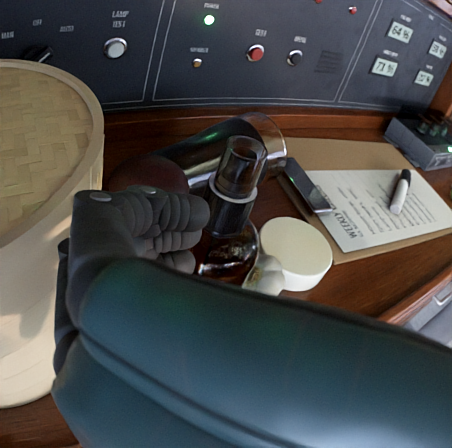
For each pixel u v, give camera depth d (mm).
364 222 433
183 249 136
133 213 95
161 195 106
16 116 166
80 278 54
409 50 583
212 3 363
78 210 80
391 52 565
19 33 277
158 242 126
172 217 108
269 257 302
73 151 160
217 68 438
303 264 328
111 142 425
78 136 169
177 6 347
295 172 449
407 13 505
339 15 454
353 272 373
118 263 54
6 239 110
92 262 57
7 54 286
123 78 384
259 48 438
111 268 52
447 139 619
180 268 142
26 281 128
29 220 119
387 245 416
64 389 54
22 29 276
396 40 543
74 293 54
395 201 467
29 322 144
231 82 466
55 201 129
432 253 438
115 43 340
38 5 267
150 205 102
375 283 369
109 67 365
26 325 143
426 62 636
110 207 83
